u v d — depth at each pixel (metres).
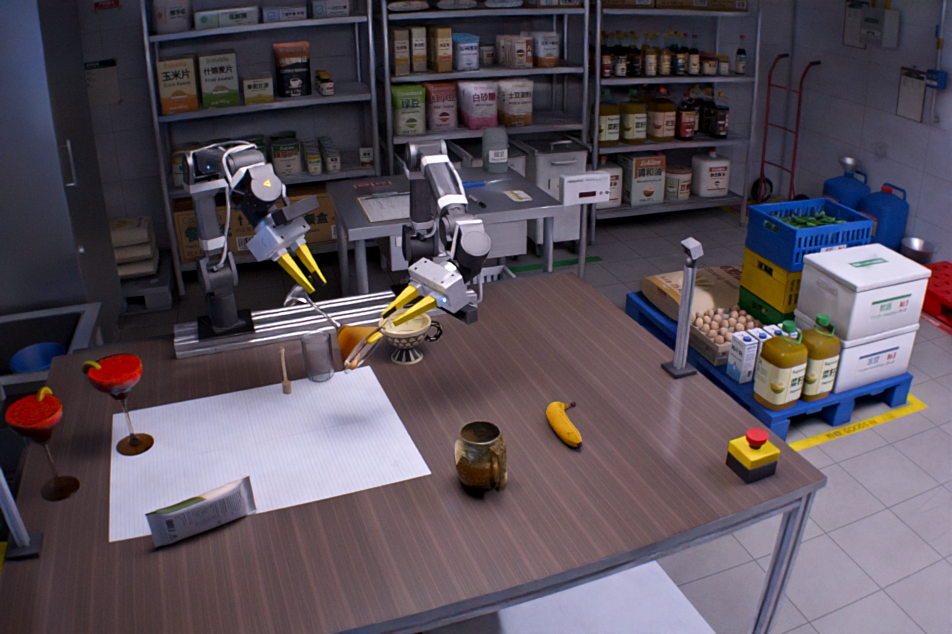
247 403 1.558
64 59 2.837
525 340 1.804
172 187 3.944
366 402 1.562
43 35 2.501
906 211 4.246
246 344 1.782
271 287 4.217
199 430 1.463
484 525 1.212
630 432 1.446
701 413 1.496
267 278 4.337
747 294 3.275
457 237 1.457
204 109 3.748
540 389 1.600
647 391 1.581
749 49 5.117
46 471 1.315
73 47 3.015
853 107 4.729
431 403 1.557
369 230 2.550
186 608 1.027
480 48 4.257
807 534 2.287
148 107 4.094
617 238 4.846
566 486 1.301
